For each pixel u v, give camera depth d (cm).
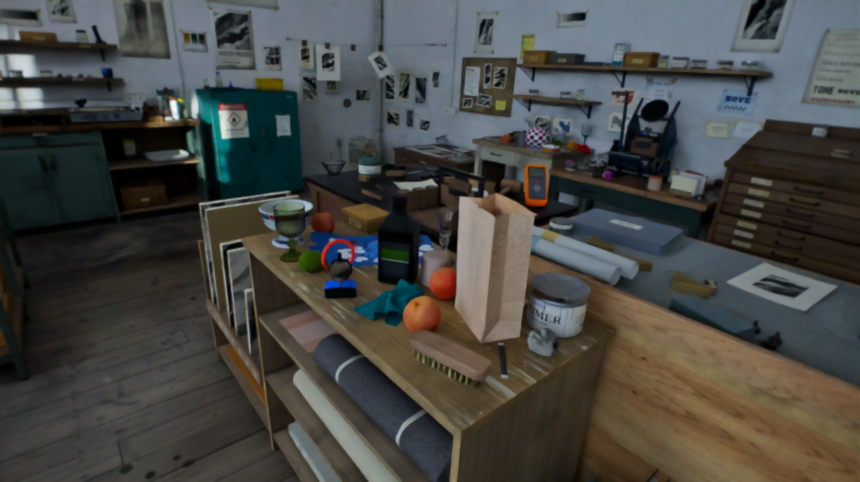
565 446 103.6
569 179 328.6
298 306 156.0
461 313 100.6
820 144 247.5
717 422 89.2
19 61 364.1
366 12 551.2
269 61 494.4
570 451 106.9
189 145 446.9
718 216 260.3
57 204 362.8
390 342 90.0
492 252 83.1
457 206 153.1
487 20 436.1
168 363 218.5
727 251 147.6
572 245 127.9
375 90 594.1
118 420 182.4
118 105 417.7
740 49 284.2
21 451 165.2
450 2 468.5
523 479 93.3
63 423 179.2
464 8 455.6
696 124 313.8
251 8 466.0
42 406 187.4
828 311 110.5
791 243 237.8
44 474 156.7
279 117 470.1
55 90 384.8
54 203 361.3
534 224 174.4
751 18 276.6
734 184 252.9
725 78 294.5
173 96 424.1
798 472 79.7
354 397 108.3
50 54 375.3
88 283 291.5
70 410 186.1
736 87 290.8
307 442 159.9
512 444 84.4
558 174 330.4
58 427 177.1
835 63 251.1
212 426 182.2
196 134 415.8
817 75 258.2
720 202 260.0
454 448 73.2
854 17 241.2
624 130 354.2
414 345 83.7
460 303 101.1
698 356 89.0
